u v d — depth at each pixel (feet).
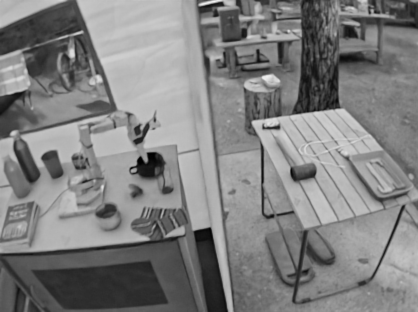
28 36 2.853
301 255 4.230
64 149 4.511
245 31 12.962
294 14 24.584
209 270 5.946
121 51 3.484
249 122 9.545
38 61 3.233
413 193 3.806
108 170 3.941
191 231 4.794
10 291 3.907
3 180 4.759
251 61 15.066
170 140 4.857
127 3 2.932
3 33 2.645
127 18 3.104
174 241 3.035
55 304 3.535
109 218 2.983
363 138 4.985
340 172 4.364
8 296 3.812
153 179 3.705
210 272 5.905
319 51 8.262
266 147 5.047
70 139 4.391
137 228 3.083
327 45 8.118
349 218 3.672
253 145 9.216
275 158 4.791
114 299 3.528
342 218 3.672
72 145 4.485
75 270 3.136
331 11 7.560
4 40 2.740
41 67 3.320
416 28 21.796
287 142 5.102
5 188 4.911
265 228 6.680
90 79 3.720
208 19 17.580
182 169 5.318
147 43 3.488
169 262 3.214
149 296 3.552
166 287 3.478
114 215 3.014
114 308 3.655
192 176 5.473
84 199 3.368
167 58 3.761
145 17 3.162
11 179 3.436
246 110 9.446
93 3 2.790
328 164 4.526
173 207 3.294
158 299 3.610
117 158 4.140
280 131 5.389
